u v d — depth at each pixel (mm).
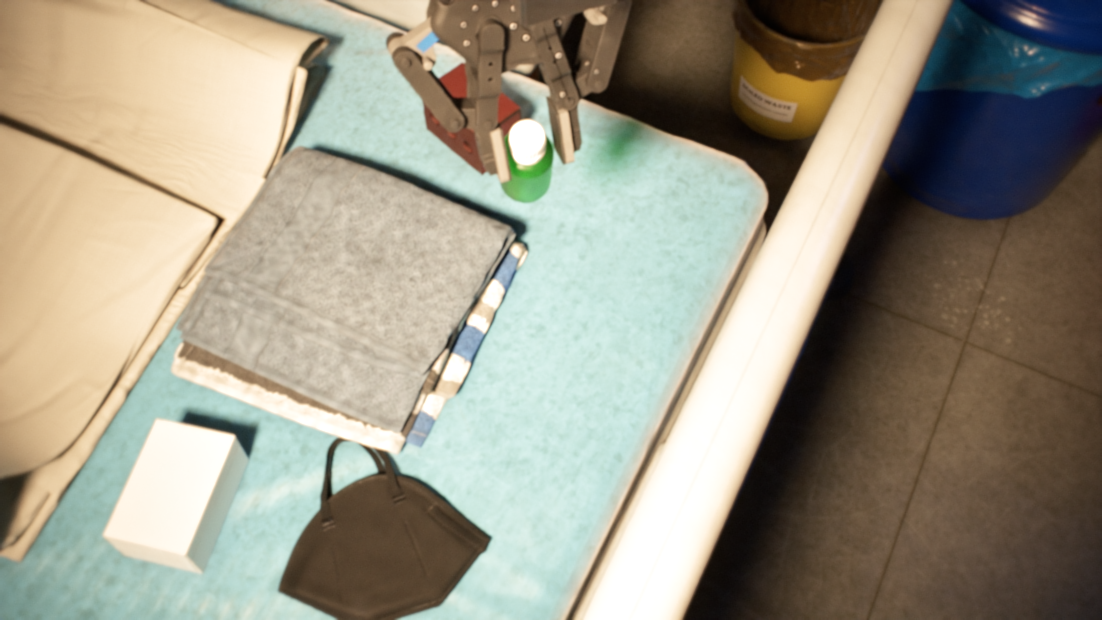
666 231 939
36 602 774
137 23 964
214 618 771
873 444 1611
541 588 784
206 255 916
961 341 1700
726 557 1523
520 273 914
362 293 848
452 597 781
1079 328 1714
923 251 1784
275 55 948
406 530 790
